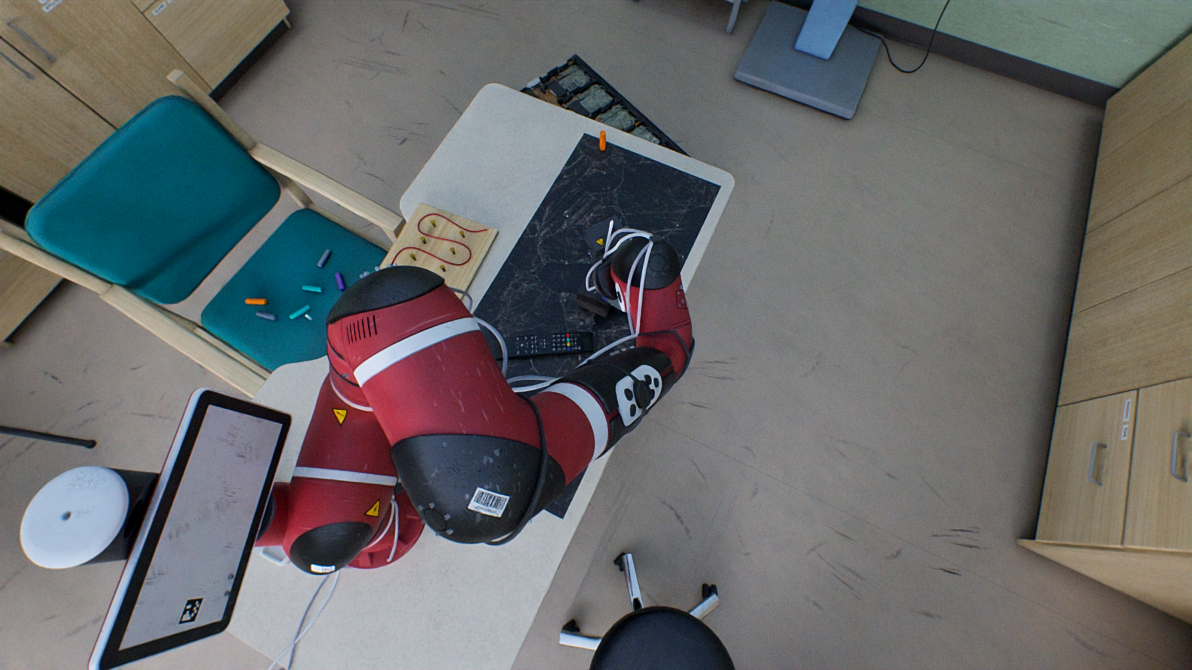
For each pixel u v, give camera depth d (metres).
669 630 1.153
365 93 2.388
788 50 2.409
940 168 2.241
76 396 1.870
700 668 1.128
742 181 2.214
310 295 1.509
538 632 1.603
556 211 1.222
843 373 1.906
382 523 0.850
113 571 1.663
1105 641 1.597
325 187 1.379
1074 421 1.663
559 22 2.555
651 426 1.835
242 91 2.390
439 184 1.250
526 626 0.912
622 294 0.730
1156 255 1.640
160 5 1.948
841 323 1.978
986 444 1.814
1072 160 2.257
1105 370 1.634
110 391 1.877
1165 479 1.311
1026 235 2.120
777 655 1.582
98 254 1.215
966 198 2.185
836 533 1.708
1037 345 1.947
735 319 1.983
